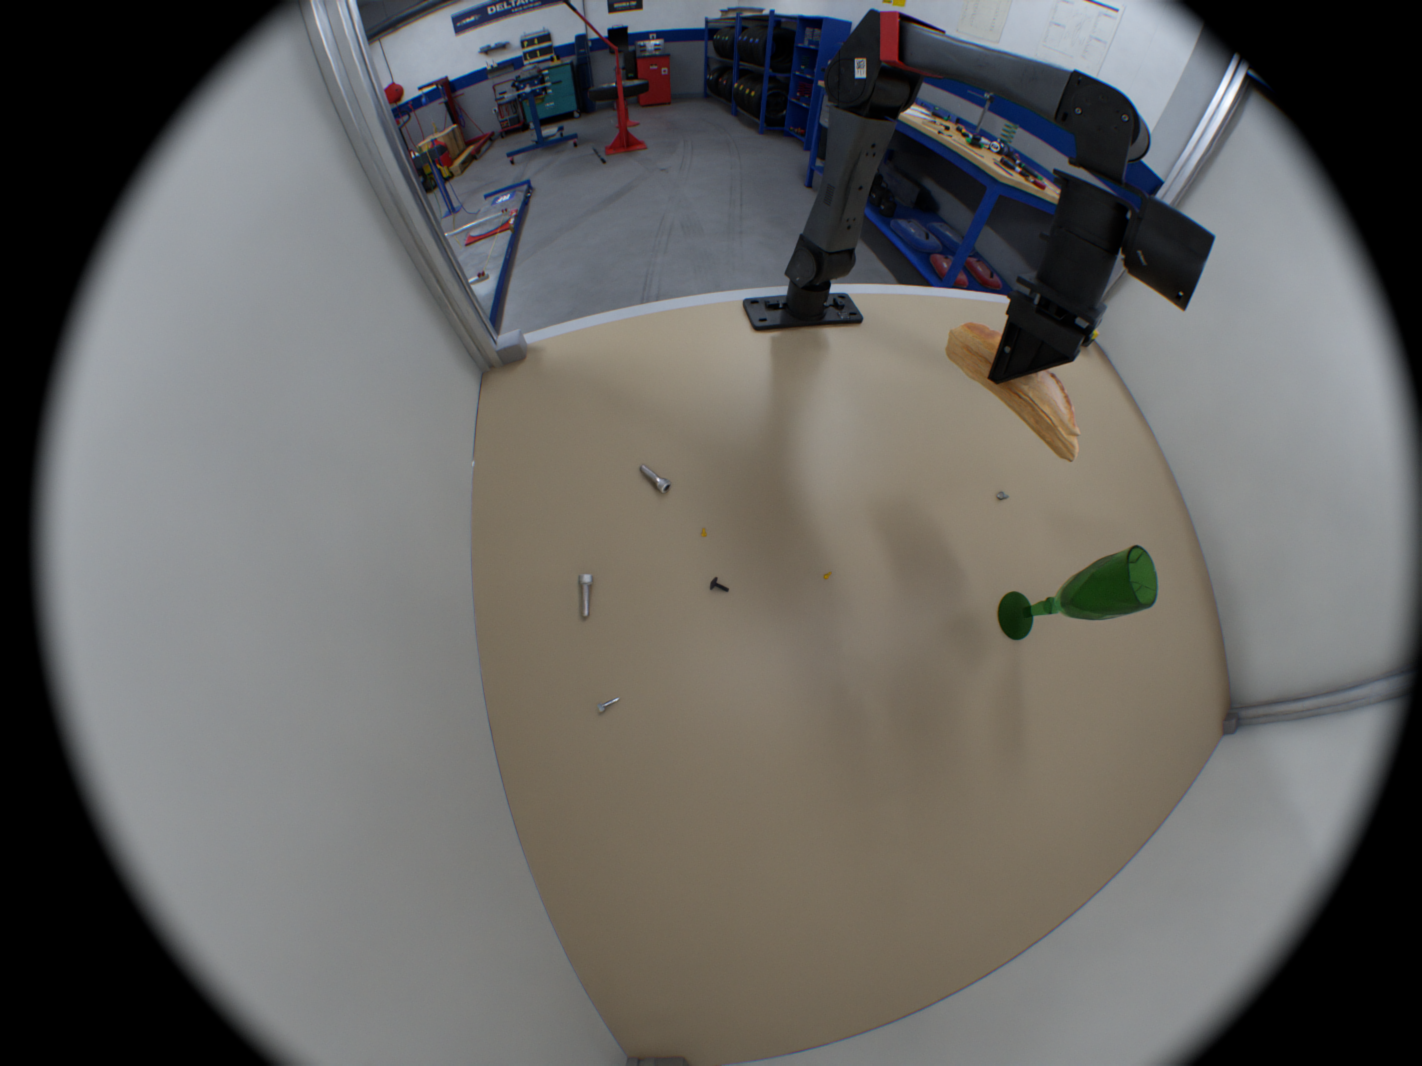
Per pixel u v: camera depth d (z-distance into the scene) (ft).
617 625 1.329
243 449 0.367
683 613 1.353
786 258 5.903
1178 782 1.028
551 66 7.751
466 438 1.482
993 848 1.051
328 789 0.417
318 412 0.606
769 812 1.134
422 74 5.366
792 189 7.123
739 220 6.373
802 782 1.172
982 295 2.125
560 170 7.764
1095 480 1.641
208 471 0.275
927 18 2.431
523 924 0.782
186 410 0.200
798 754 1.205
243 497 0.371
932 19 2.376
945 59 0.400
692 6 6.594
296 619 0.488
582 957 0.872
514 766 1.137
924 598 1.396
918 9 2.347
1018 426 1.711
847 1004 0.803
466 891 0.653
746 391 1.672
